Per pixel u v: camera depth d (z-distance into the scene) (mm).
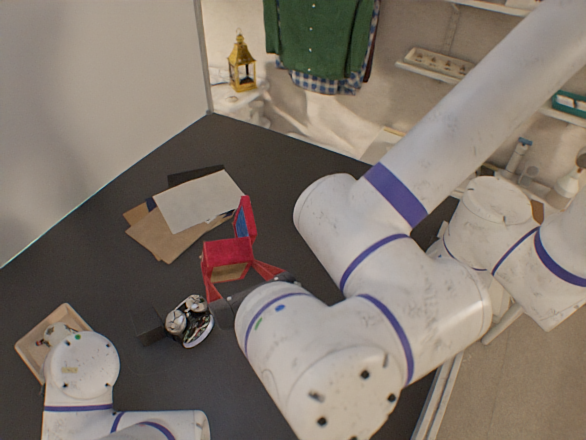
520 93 320
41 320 870
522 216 678
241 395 761
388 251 345
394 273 331
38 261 1004
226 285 958
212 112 1576
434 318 296
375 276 339
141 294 934
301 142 1413
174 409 735
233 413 733
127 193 1210
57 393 439
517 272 655
